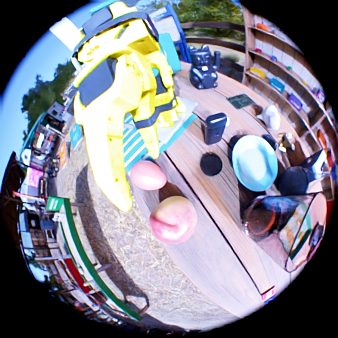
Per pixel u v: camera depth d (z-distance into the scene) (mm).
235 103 212
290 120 561
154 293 616
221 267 114
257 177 150
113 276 877
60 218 979
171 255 161
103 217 1299
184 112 243
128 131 306
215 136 171
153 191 222
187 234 118
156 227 124
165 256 861
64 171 2396
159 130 251
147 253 932
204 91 260
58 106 5289
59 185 2398
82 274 574
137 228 1082
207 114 233
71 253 784
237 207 153
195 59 173
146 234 1024
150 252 928
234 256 115
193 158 214
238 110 206
